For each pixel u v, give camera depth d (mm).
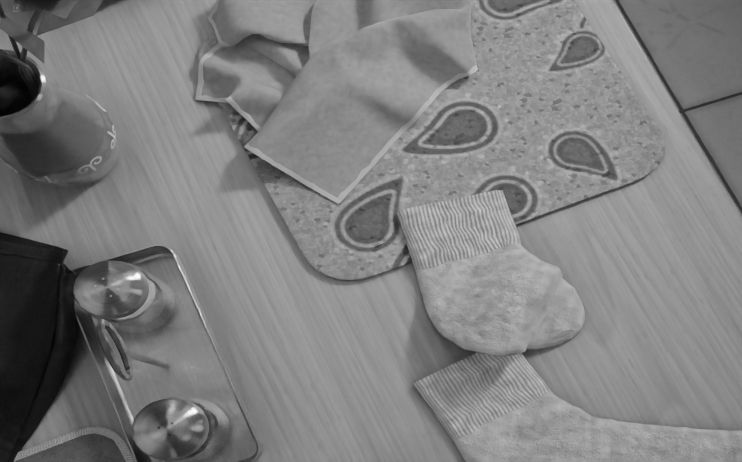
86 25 684
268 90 652
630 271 639
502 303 594
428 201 648
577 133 658
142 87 673
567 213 649
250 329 633
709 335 629
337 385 624
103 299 560
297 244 646
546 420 607
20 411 617
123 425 601
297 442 616
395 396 622
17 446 616
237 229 649
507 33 675
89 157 608
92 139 602
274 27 658
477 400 614
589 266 640
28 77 532
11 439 612
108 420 621
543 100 664
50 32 683
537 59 670
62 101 573
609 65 669
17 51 512
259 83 652
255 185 656
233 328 634
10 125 543
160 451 541
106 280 562
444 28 654
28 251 641
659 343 628
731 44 1478
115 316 563
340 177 651
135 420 547
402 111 650
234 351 630
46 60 678
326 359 628
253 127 661
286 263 643
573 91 665
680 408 619
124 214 652
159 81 674
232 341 632
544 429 606
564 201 647
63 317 612
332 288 639
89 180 644
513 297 593
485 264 624
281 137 638
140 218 652
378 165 654
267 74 669
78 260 645
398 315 634
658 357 626
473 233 635
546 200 647
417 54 659
